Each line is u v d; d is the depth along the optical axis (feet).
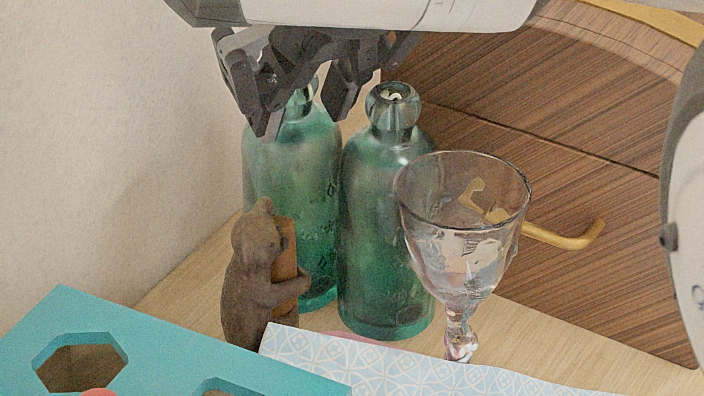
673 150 0.767
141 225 3.018
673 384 2.898
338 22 1.896
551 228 2.935
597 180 2.812
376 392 2.699
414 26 1.933
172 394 2.258
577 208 2.874
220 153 3.212
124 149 2.875
